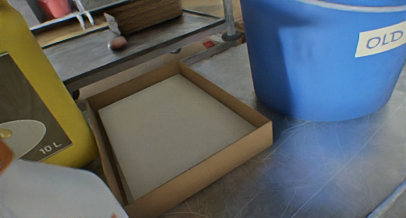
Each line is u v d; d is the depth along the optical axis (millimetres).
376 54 317
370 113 392
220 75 603
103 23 2599
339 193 292
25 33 313
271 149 371
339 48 313
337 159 332
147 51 742
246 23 400
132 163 381
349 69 330
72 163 404
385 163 313
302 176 322
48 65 351
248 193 317
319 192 298
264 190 316
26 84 325
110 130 470
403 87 428
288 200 298
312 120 402
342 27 295
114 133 459
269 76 405
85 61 794
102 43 937
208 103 477
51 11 2410
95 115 560
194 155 368
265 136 359
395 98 409
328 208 280
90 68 727
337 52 317
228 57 683
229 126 407
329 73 339
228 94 437
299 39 325
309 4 291
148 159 381
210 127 415
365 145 342
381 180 295
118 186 368
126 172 368
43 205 145
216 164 329
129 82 575
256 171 343
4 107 320
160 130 437
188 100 502
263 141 362
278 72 382
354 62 323
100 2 2482
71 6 2980
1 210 107
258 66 420
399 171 300
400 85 434
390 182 291
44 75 338
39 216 143
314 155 346
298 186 311
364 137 354
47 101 348
